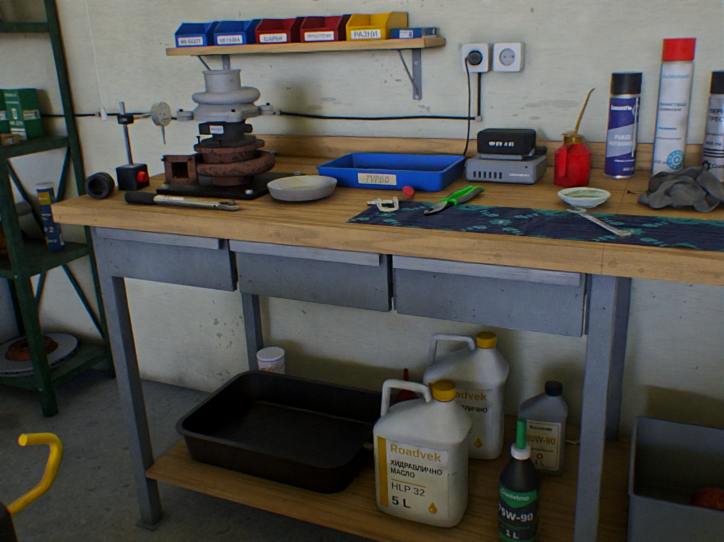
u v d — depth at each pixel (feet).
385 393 4.904
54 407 7.665
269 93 6.513
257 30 5.808
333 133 6.369
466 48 5.480
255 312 7.000
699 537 4.192
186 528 5.804
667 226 3.755
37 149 7.160
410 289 4.085
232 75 4.935
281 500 5.228
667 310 5.631
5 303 8.730
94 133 7.549
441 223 3.995
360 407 6.186
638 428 5.137
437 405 4.697
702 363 5.648
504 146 4.919
